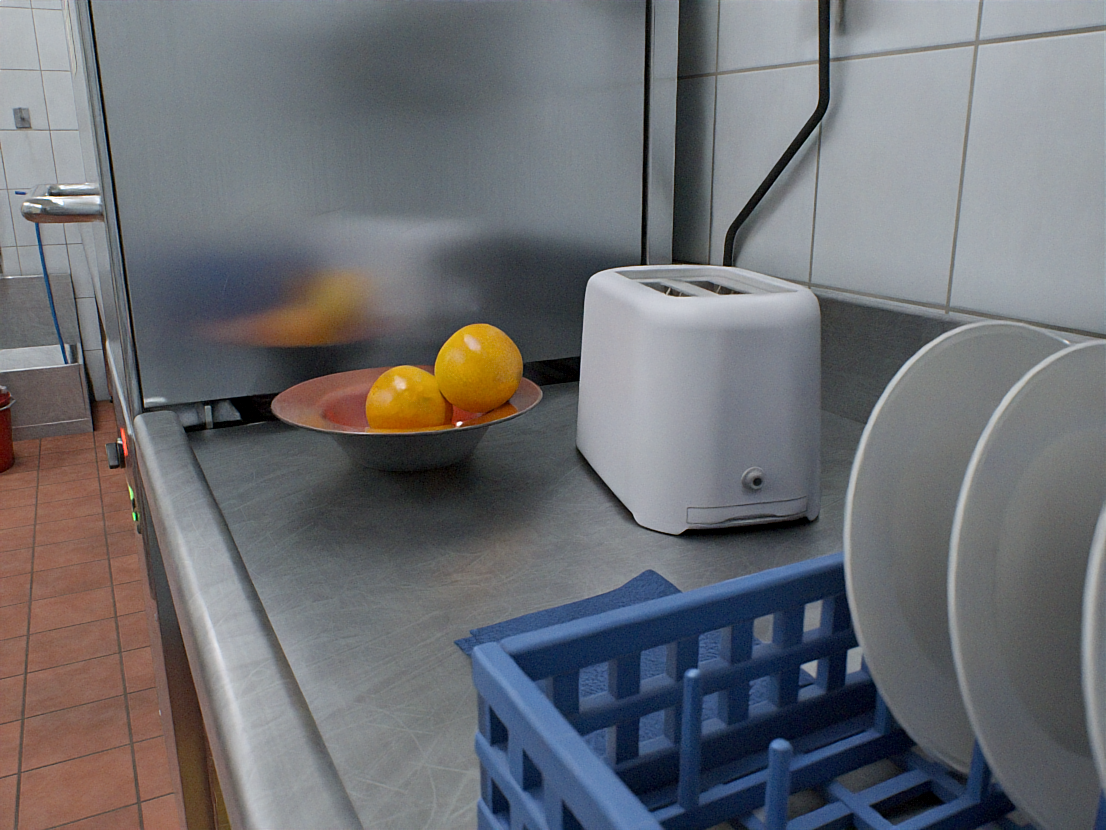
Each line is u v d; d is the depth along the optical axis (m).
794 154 1.082
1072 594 0.380
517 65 1.078
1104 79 0.766
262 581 0.645
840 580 0.439
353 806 0.388
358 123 1.012
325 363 1.059
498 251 1.123
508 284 1.140
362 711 0.495
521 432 0.979
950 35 0.890
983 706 0.340
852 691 0.462
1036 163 0.829
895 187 0.973
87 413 3.961
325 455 0.910
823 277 1.084
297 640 0.567
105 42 0.887
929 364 0.411
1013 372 0.441
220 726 0.442
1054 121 0.809
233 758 0.416
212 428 1.015
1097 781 0.373
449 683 0.521
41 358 4.278
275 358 1.032
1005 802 0.395
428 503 0.785
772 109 1.124
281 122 0.976
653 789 0.415
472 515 0.759
